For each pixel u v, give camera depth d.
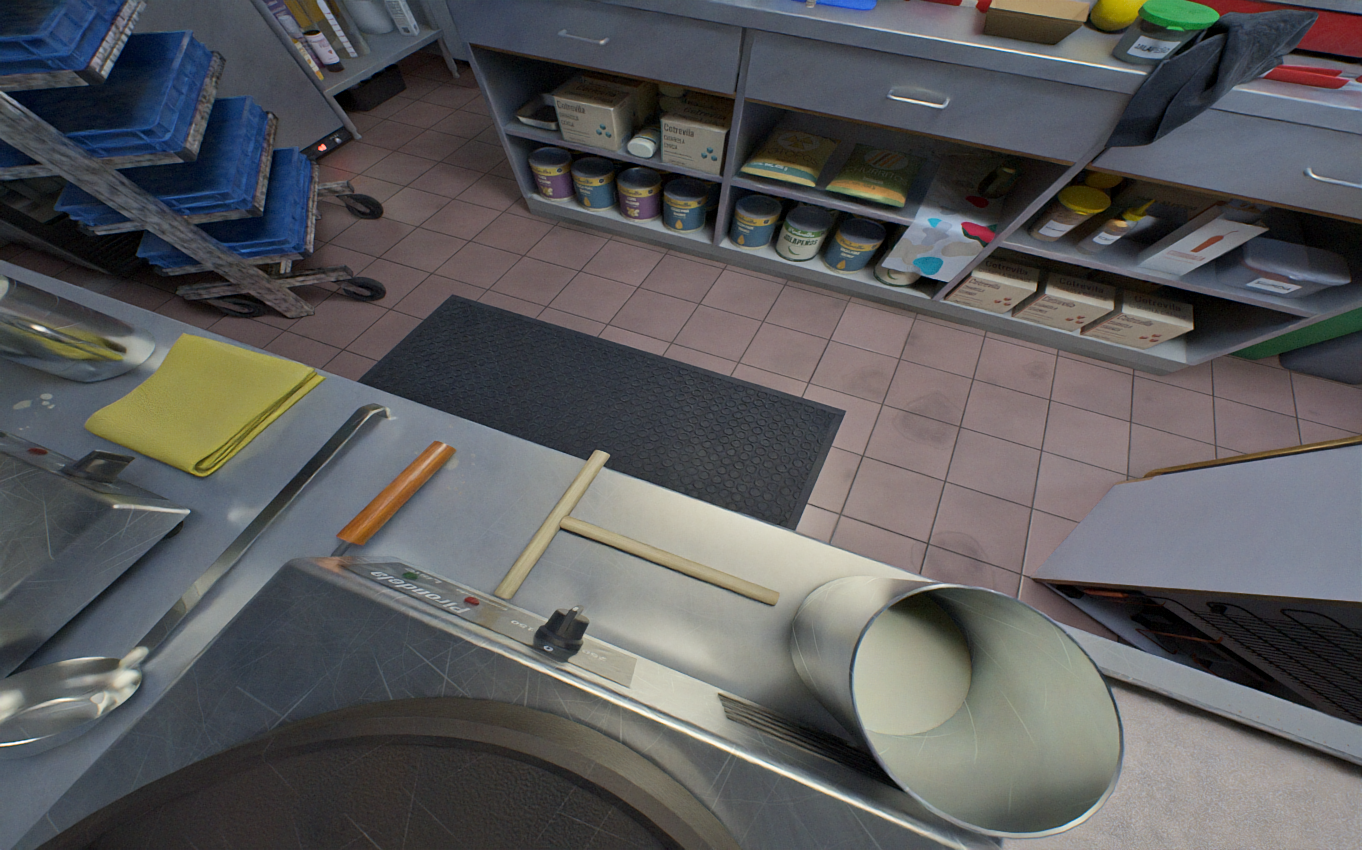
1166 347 1.461
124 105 1.104
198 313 1.585
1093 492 1.310
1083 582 1.038
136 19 0.990
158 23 1.403
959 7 0.932
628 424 1.393
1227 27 0.755
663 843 0.178
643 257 1.761
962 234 1.271
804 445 1.368
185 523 0.384
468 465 0.414
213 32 1.516
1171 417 1.440
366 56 2.053
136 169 1.259
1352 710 0.807
